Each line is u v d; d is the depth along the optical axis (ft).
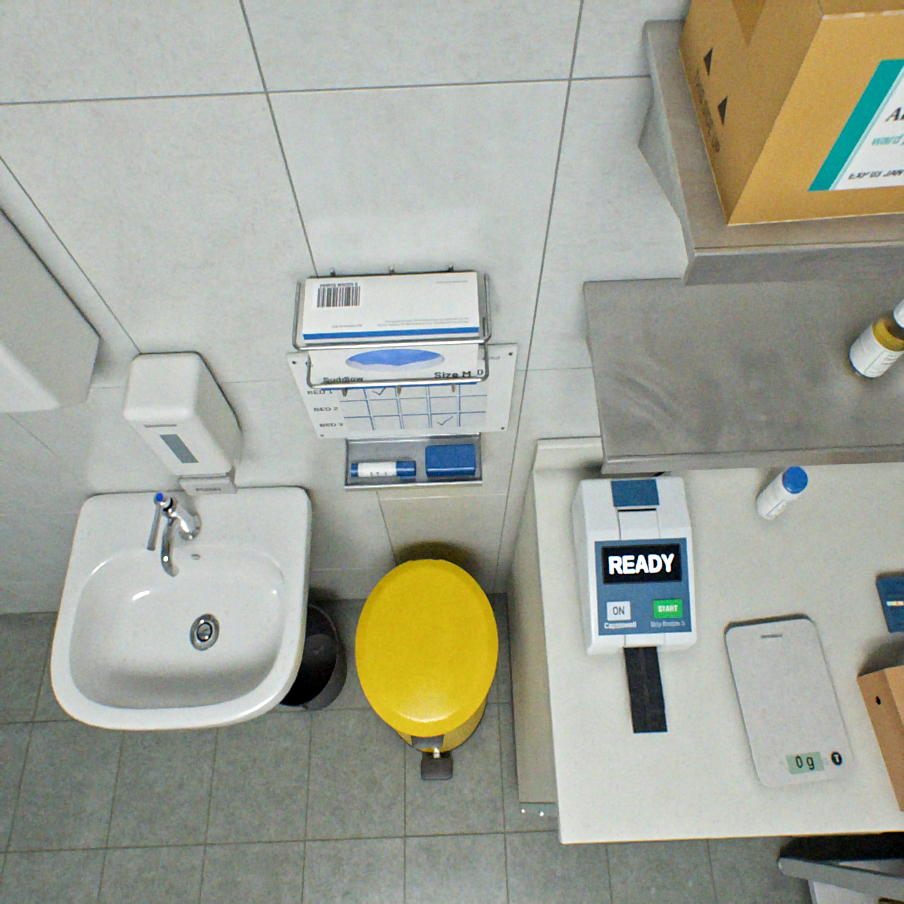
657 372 2.567
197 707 3.855
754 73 1.365
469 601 4.816
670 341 2.620
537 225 2.468
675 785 3.470
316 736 6.348
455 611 4.765
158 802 6.154
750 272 1.559
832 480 4.106
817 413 2.488
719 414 2.493
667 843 5.956
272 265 2.599
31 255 2.446
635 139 2.156
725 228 1.538
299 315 2.870
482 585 6.583
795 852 5.913
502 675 6.533
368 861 5.942
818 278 1.586
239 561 4.420
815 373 2.554
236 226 2.419
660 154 1.944
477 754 6.263
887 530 3.978
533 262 2.638
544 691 3.884
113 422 3.597
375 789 6.164
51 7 1.741
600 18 1.817
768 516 3.964
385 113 2.045
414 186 2.291
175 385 2.963
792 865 5.596
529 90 1.995
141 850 6.006
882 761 3.498
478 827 6.030
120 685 4.282
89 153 2.130
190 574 4.542
